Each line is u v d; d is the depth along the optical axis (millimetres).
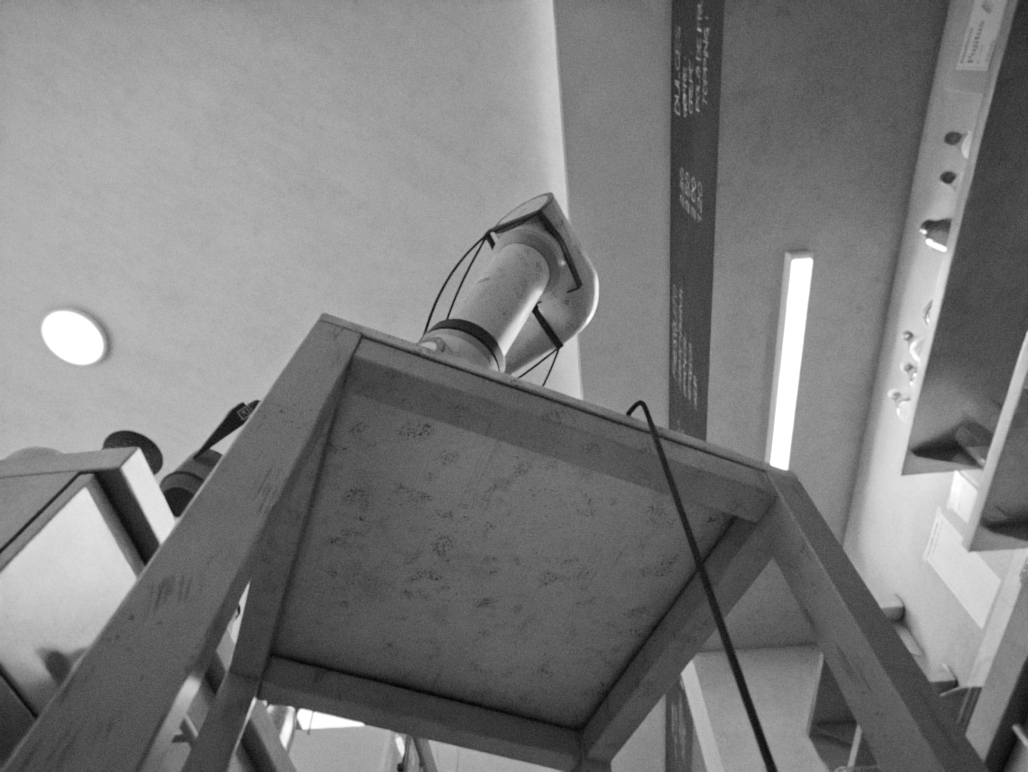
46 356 3511
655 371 3149
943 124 1853
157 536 708
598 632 703
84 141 2953
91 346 3409
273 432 382
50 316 3354
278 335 3432
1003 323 1546
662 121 2585
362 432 576
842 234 2108
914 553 2222
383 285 3286
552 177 3012
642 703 705
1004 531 1452
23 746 208
